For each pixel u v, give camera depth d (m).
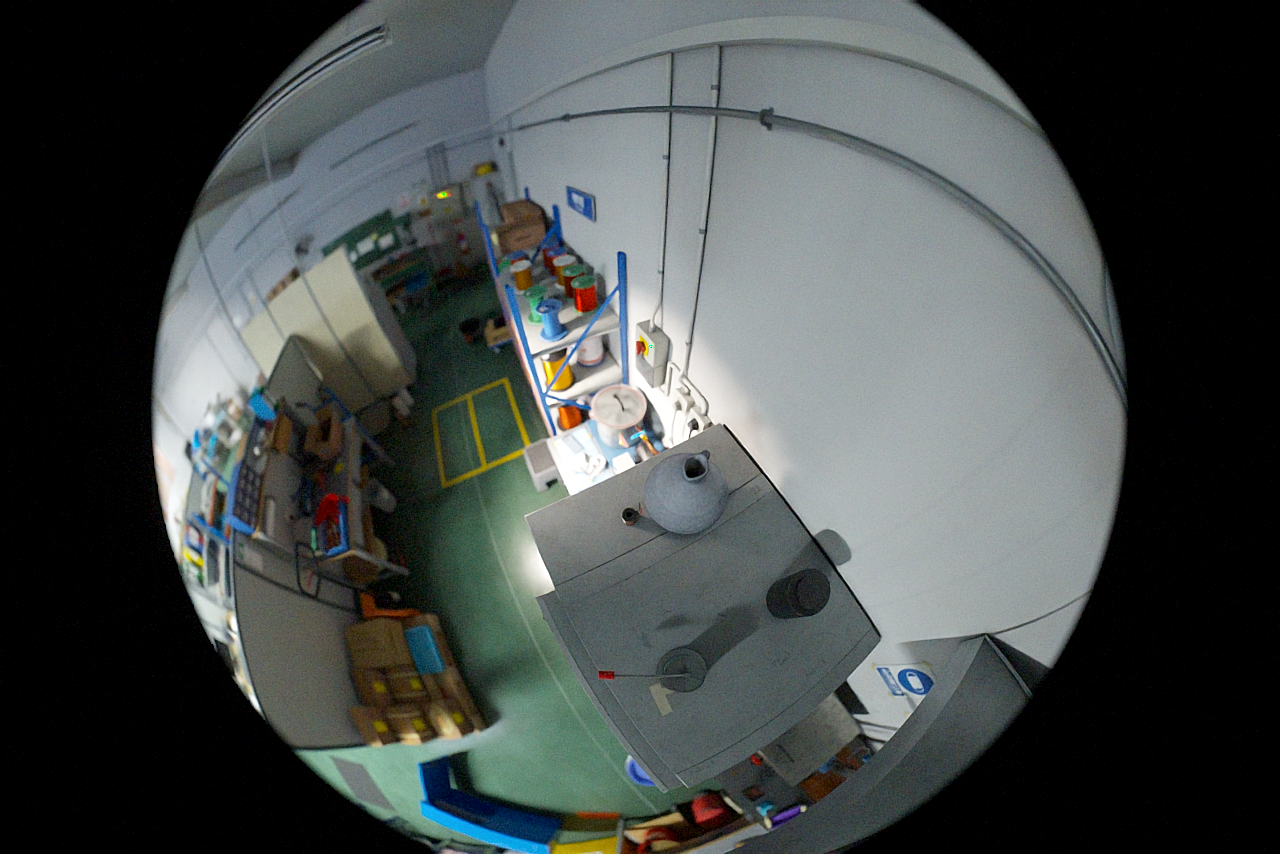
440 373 3.291
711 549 0.794
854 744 0.598
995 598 0.219
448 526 2.197
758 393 0.838
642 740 0.470
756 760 0.656
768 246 0.590
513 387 3.145
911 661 0.433
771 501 0.876
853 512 0.628
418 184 3.269
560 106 1.073
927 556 0.420
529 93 1.324
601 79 0.713
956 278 0.258
